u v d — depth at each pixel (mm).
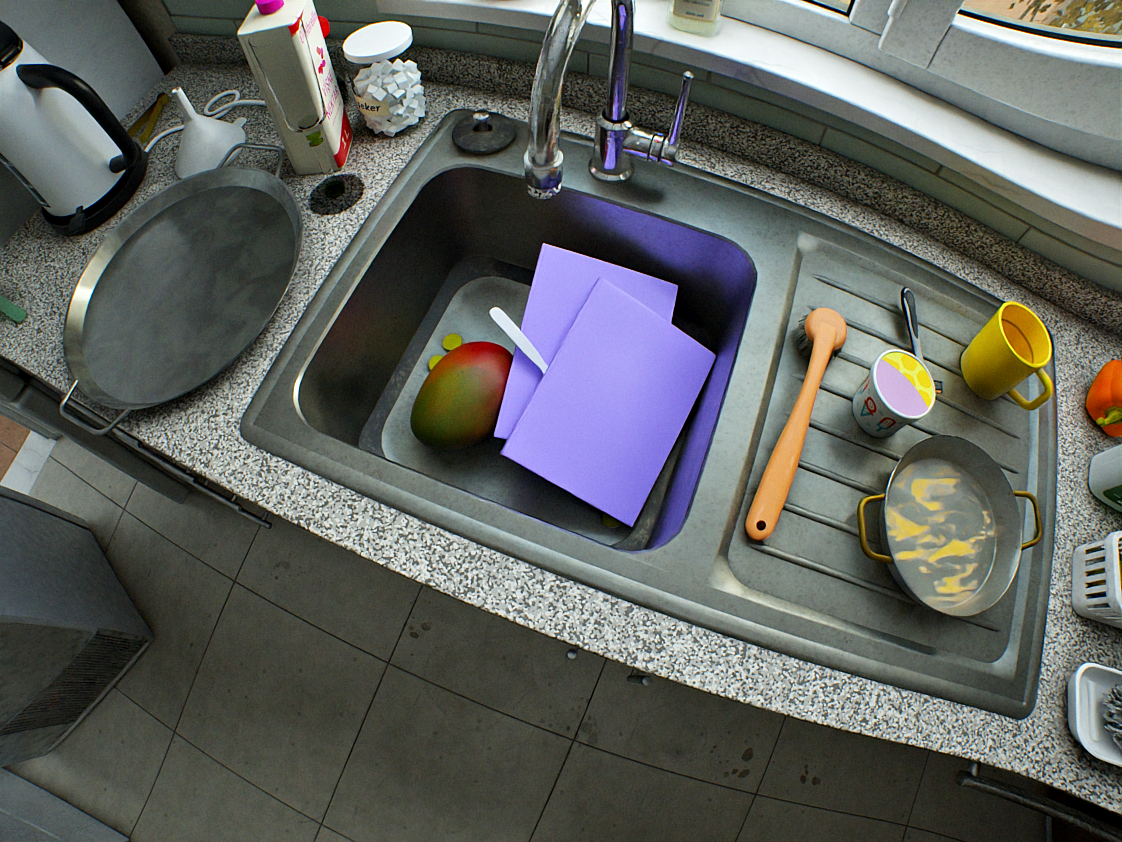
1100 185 517
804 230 650
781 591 506
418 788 1204
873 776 1186
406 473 541
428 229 724
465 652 1328
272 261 634
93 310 619
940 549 510
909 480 537
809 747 1228
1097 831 581
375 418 742
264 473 542
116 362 589
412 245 702
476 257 825
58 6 671
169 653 1297
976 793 1146
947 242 651
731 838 1150
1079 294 593
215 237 653
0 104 517
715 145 696
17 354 600
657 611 497
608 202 664
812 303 619
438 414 672
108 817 1125
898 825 1131
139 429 559
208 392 575
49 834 1024
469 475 730
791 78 553
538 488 724
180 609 1343
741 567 515
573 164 683
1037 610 479
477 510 528
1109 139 504
